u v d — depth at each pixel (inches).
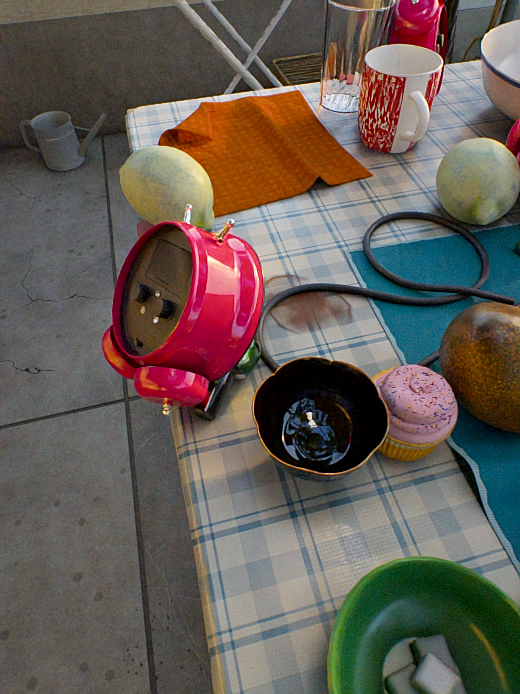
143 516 41.52
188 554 39.48
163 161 17.17
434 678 8.98
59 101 76.98
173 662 34.82
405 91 19.99
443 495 12.30
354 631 9.80
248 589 11.02
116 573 38.63
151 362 12.47
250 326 12.52
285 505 12.23
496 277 17.21
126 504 42.15
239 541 11.69
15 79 73.13
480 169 17.17
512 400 11.63
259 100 25.68
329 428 12.87
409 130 21.40
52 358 52.52
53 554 39.64
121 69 75.72
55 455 45.24
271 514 12.09
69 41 71.17
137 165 17.23
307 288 16.78
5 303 57.94
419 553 11.44
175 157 17.35
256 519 12.02
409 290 16.89
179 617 36.62
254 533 11.81
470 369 11.82
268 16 75.25
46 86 74.90
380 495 12.34
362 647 9.82
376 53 21.50
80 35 70.95
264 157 22.47
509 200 17.50
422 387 11.86
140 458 44.93
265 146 23.04
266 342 15.59
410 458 12.72
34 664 34.88
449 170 18.01
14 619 36.72
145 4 70.07
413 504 12.17
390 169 21.76
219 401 13.57
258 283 12.67
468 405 12.48
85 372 51.24
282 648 10.29
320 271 17.64
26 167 76.94
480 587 9.47
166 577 38.41
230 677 9.99
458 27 83.80
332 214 19.76
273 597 10.91
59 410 48.34
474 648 9.79
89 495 42.73
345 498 12.31
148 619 36.66
